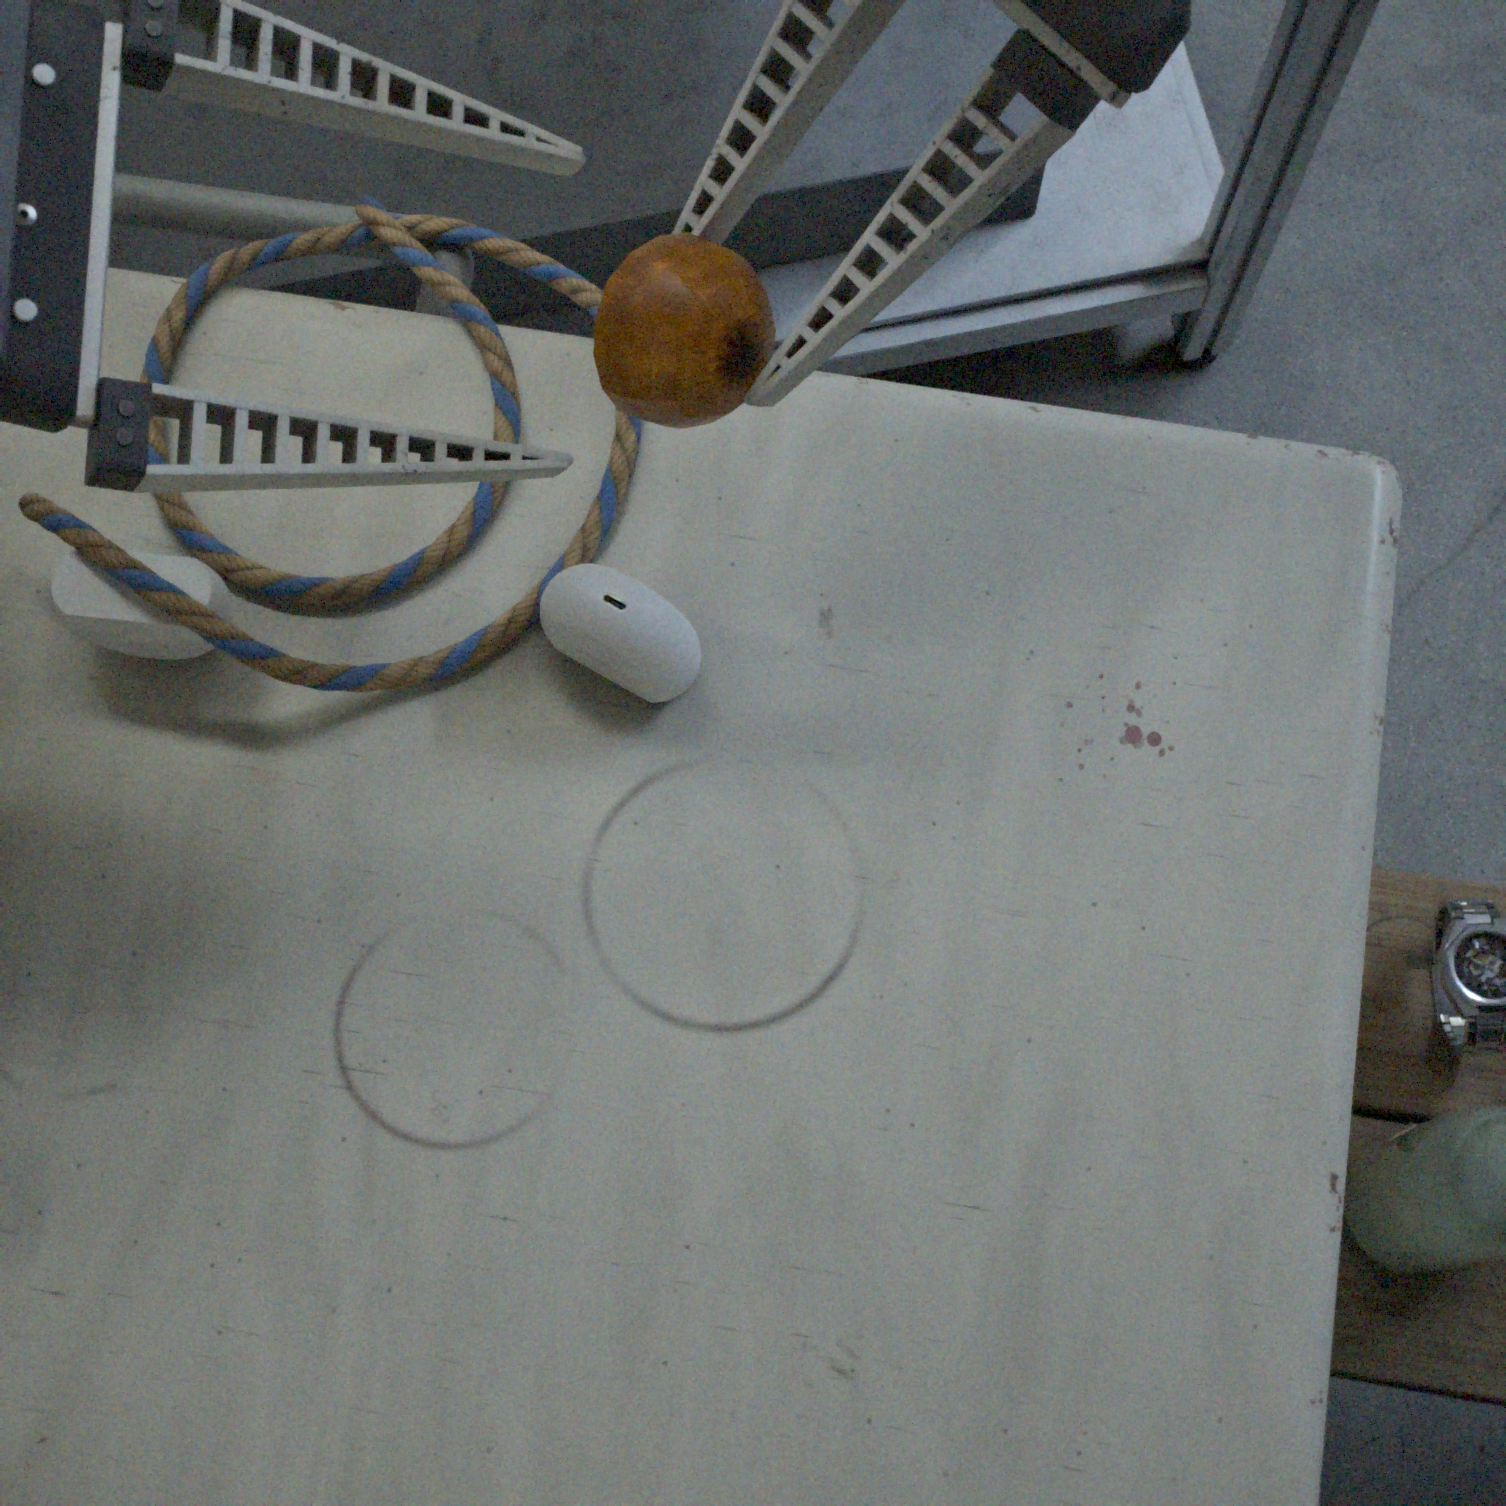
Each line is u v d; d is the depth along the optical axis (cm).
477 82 152.0
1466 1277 106.8
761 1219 67.3
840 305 59.0
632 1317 66.4
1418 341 172.8
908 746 72.0
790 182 149.3
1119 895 70.4
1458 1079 109.8
